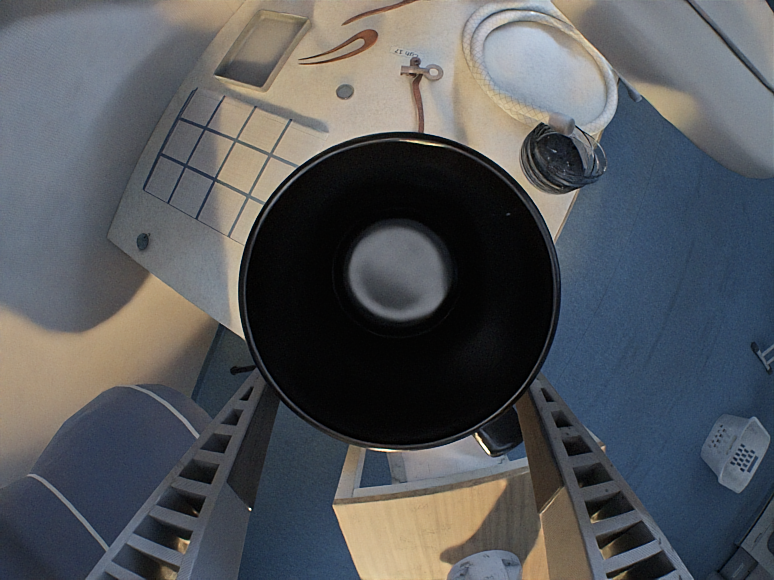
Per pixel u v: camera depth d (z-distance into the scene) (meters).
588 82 0.400
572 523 0.057
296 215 0.103
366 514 0.430
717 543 1.254
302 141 0.420
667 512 1.231
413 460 0.977
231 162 0.426
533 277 0.096
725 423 1.092
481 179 0.090
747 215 1.081
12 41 0.107
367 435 0.094
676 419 1.186
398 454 1.082
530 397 0.092
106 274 0.492
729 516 1.230
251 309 0.089
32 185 0.253
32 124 0.208
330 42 0.412
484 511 0.424
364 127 0.422
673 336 1.158
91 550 0.155
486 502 0.423
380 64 0.413
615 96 0.383
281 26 0.408
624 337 1.169
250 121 0.420
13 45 0.112
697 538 1.249
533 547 0.429
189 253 0.444
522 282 0.105
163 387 0.397
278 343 0.102
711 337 1.148
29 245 0.287
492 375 0.105
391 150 0.087
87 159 0.333
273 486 1.274
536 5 0.374
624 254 1.143
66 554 0.126
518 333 0.103
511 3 0.378
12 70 0.133
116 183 0.418
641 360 1.173
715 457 1.041
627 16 0.055
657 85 0.065
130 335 0.648
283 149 0.422
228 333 1.225
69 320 0.428
